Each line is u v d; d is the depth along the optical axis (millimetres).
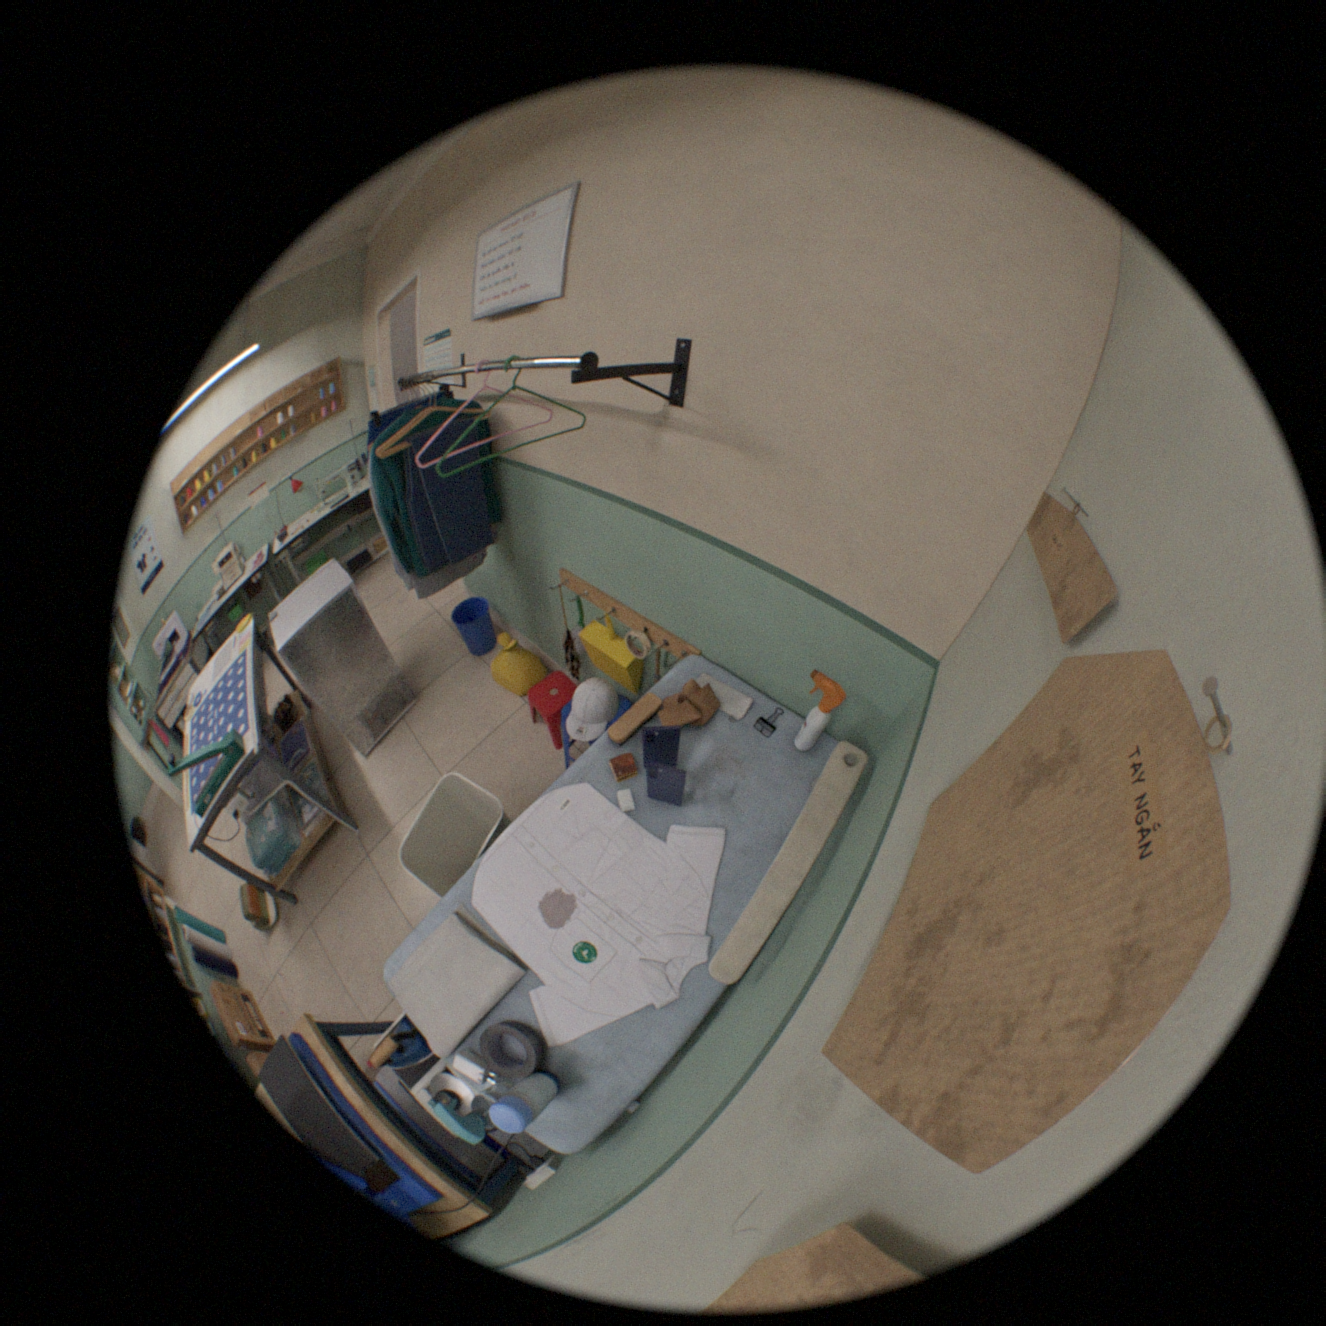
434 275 594
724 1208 85
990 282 231
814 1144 117
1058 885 118
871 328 404
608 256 463
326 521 1910
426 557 1044
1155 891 57
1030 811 177
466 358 874
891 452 537
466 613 1933
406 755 1529
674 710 905
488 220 376
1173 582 107
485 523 1160
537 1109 274
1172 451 93
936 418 453
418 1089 343
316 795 957
